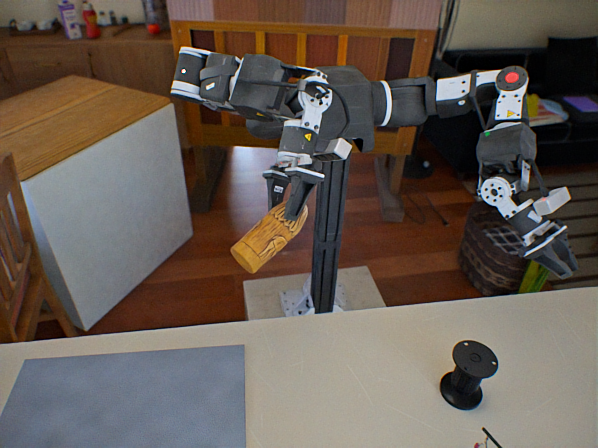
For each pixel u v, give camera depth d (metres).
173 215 2.238
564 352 0.943
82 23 2.815
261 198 2.756
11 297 1.301
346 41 2.083
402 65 2.152
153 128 1.919
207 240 2.423
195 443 0.770
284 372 0.891
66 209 1.630
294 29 2.062
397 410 0.831
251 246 0.654
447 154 2.995
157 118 1.923
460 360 0.792
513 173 0.843
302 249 2.381
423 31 2.036
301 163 0.665
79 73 2.601
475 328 0.990
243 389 0.854
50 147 1.599
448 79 0.934
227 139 2.448
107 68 2.612
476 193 2.846
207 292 2.118
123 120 1.791
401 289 2.161
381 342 0.954
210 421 0.802
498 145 0.850
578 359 0.930
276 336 0.961
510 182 0.818
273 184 0.731
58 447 0.758
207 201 2.590
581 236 2.515
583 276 2.253
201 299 2.081
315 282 1.269
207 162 2.690
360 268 1.582
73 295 1.787
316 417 0.817
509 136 0.840
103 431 0.783
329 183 1.070
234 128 2.403
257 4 2.003
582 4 3.329
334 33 2.064
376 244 2.428
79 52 2.532
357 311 1.022
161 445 0.766
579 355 0.938
